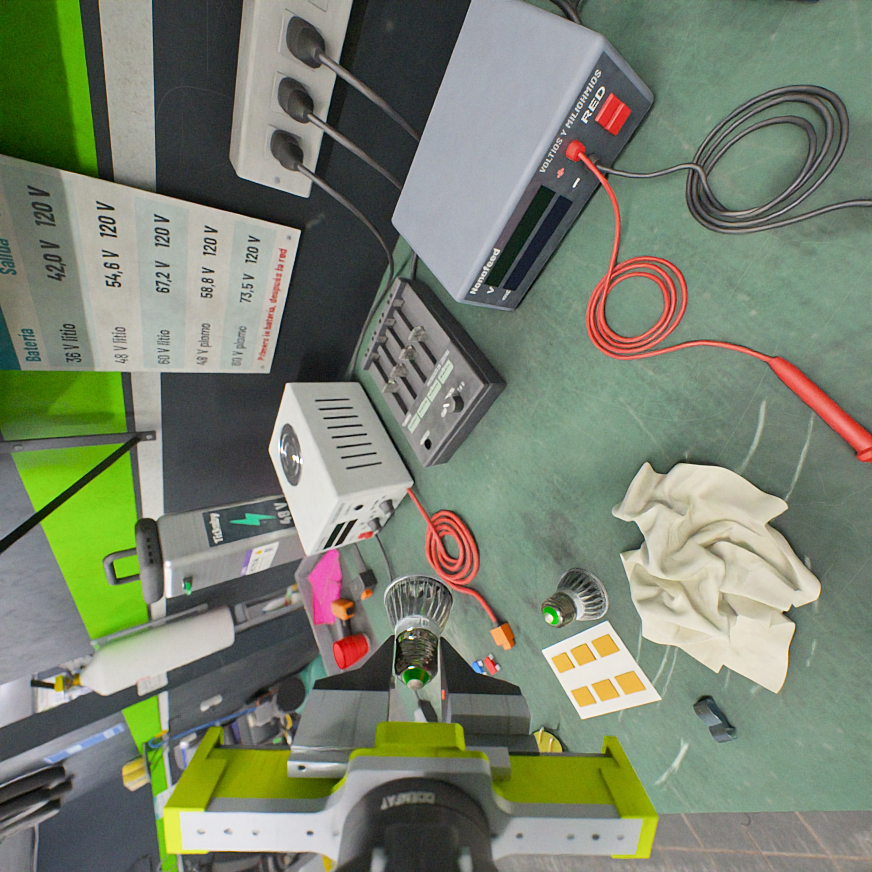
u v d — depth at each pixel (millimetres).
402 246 547
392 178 379
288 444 604
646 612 284
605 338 334
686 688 315
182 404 625
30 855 4084
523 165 281
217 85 362
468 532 487
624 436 333
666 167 289
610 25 309
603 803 151
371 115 439
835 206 223
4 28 286
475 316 453
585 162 278
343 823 142
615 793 153
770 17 238
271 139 362
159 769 4901
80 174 350
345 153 456
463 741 152
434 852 108
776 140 242
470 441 480
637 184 305
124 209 383
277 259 493
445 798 133
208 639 1215
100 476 661
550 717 426
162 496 777
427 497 561
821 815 905
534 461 409
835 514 238
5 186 333
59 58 308
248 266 483
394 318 521
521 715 174
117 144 361
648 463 296
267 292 522
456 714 173
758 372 260
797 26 230
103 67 322
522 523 430
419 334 466
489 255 322
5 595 786
